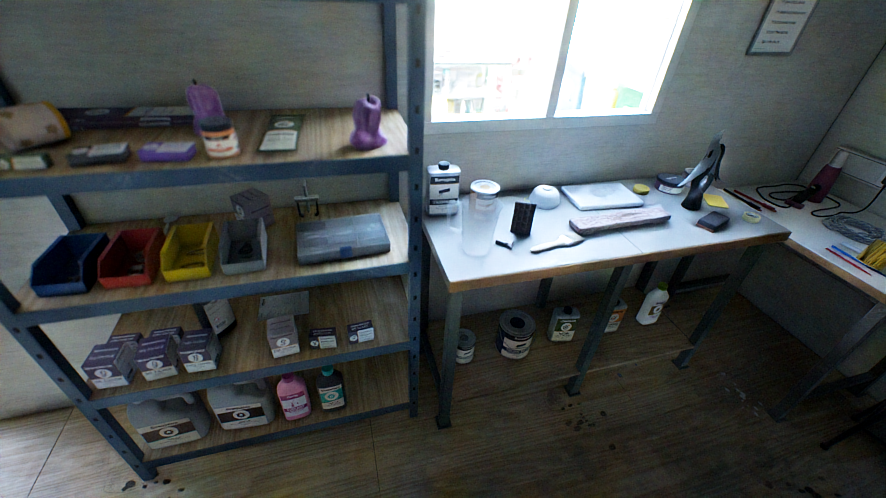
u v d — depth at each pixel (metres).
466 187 1.534
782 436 1.697
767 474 1.561
